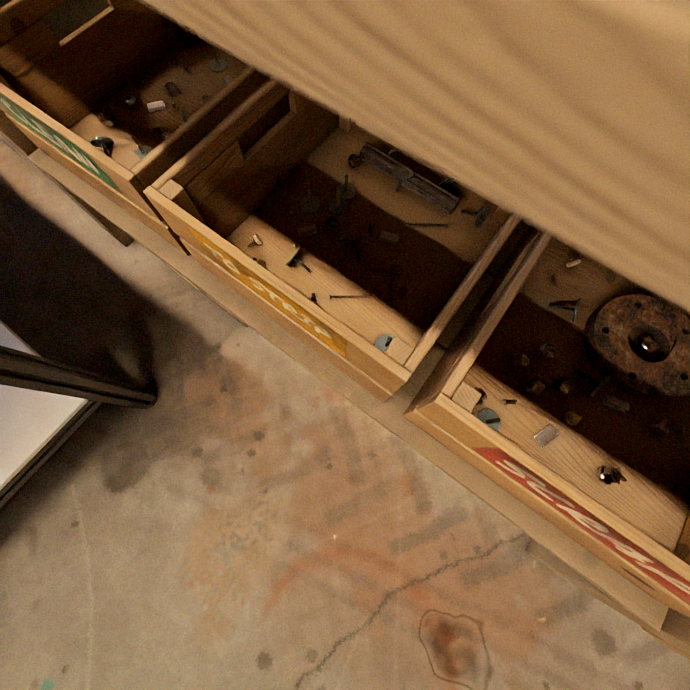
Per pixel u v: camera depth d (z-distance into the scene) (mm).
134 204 552
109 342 924
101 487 814
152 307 955
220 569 762
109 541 780
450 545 775
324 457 834
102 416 865
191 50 764
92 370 901
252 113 488
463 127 69
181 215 422
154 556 771
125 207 612
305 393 881
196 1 87
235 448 841
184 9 91
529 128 61
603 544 404
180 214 422
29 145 685
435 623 731
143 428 856
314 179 655
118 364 906
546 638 724
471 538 780
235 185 549
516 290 390
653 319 542
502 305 384
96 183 598
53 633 729
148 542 779
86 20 751
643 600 459
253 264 401
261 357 910
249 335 929
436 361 559
